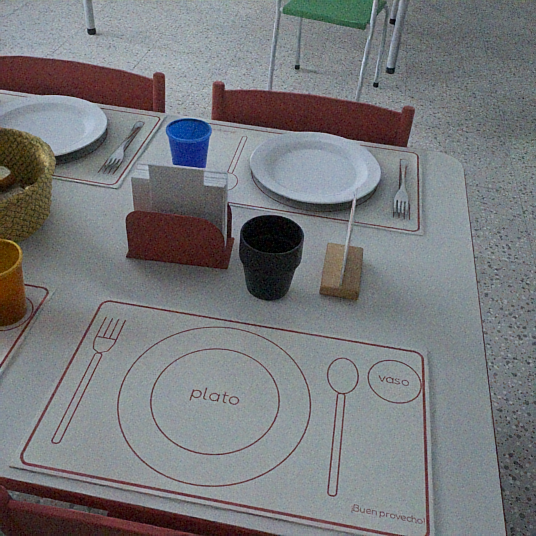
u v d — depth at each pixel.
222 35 3.077
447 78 2.843
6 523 0.576
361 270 0.882
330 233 0.969
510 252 1.901
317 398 0.727
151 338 0.782
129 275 0.870
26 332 0.777
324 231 0.972
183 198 0.840
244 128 1.199
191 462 0.655
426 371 0.767
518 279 1.807
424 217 1.015
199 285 0.863
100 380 0.728
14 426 0.678
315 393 0.732
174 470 0.647
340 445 0.681
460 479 0.660
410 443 0.688
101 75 1.244
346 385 0.743
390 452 0.678
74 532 0.573
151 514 0.619
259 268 0.794
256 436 0.683
